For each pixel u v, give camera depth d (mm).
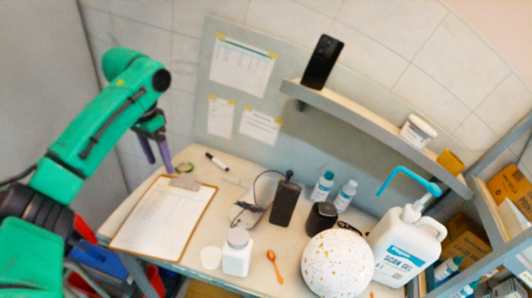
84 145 119
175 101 445
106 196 582
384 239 593
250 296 535
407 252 619
